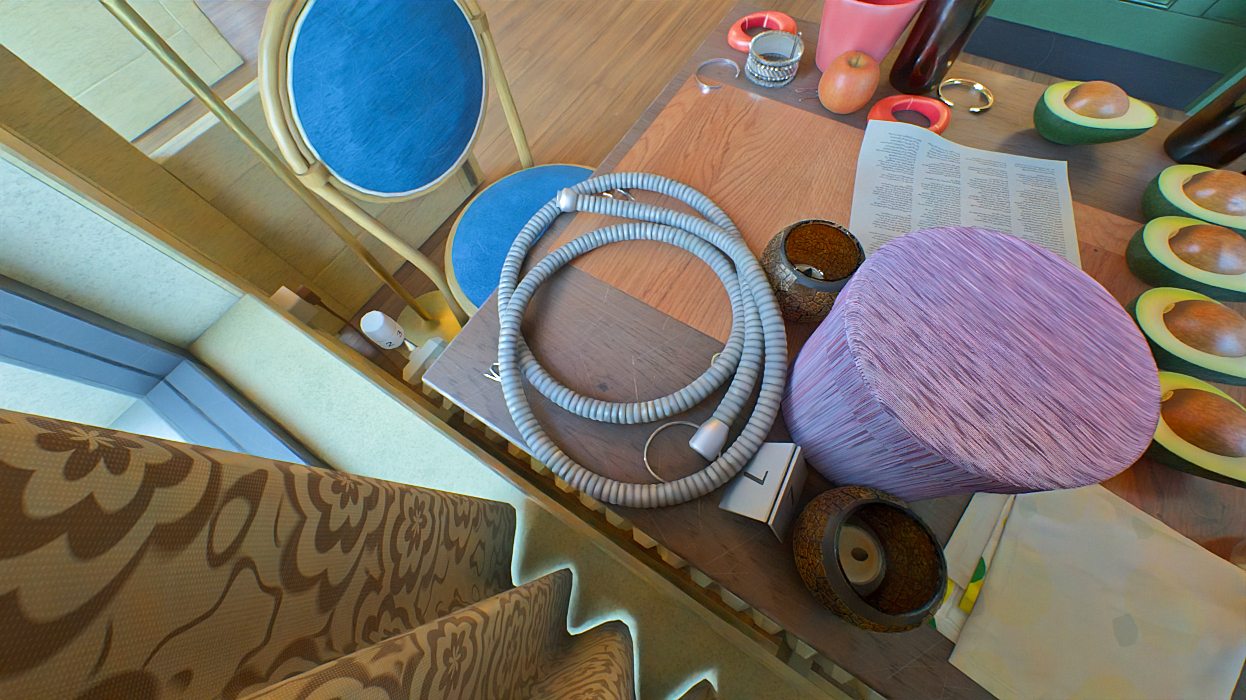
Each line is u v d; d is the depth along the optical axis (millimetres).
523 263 471
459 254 809
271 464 183
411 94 654
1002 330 247
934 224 460
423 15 633
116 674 122
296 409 594
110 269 535
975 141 507
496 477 540
